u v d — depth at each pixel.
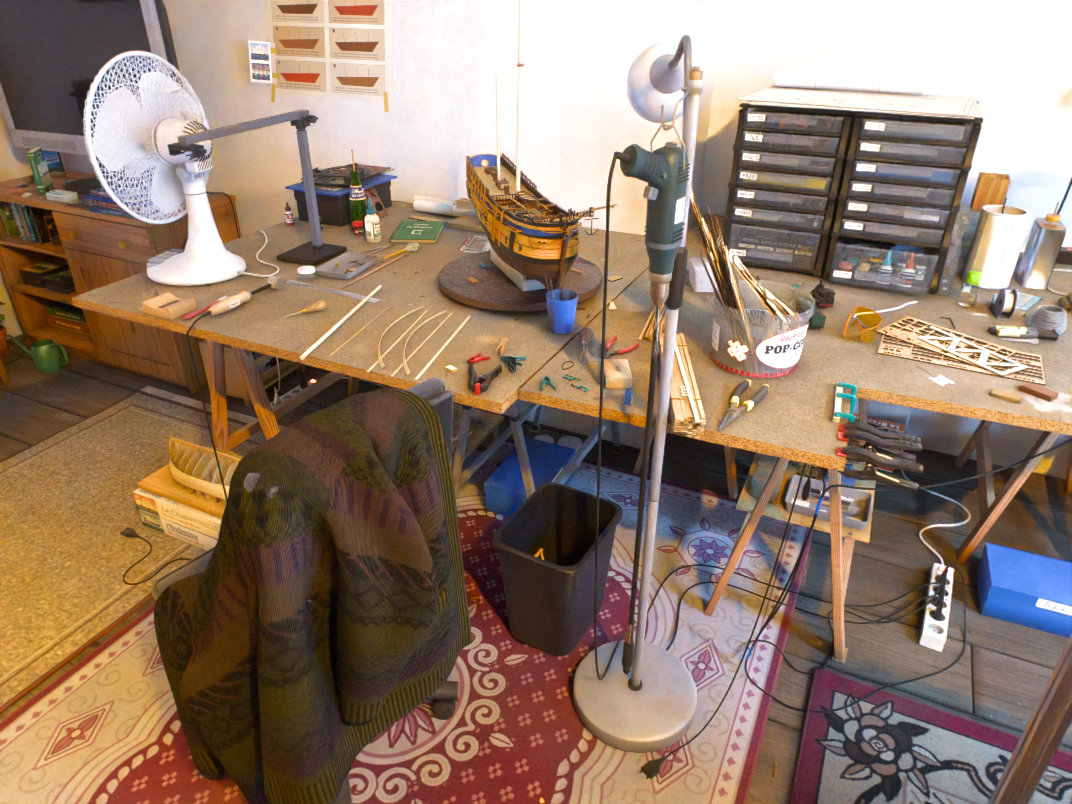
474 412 2.734
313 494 1.083
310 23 2.826
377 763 1.646
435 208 2.681
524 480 2.141
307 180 2.188
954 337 1.763
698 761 1.654
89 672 1.858
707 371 1.621
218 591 1.179
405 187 2.866
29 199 3.012
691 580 2.155
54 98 3.006
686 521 2.390
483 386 1.523
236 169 3.201
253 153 3.134
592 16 2.377
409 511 1.143
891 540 2.326
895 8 2.236
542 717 1.750
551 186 2.611
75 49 2.854
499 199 2.002
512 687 1.825
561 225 1.713
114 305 1.934
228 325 1.825
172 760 1.649
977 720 1.757
